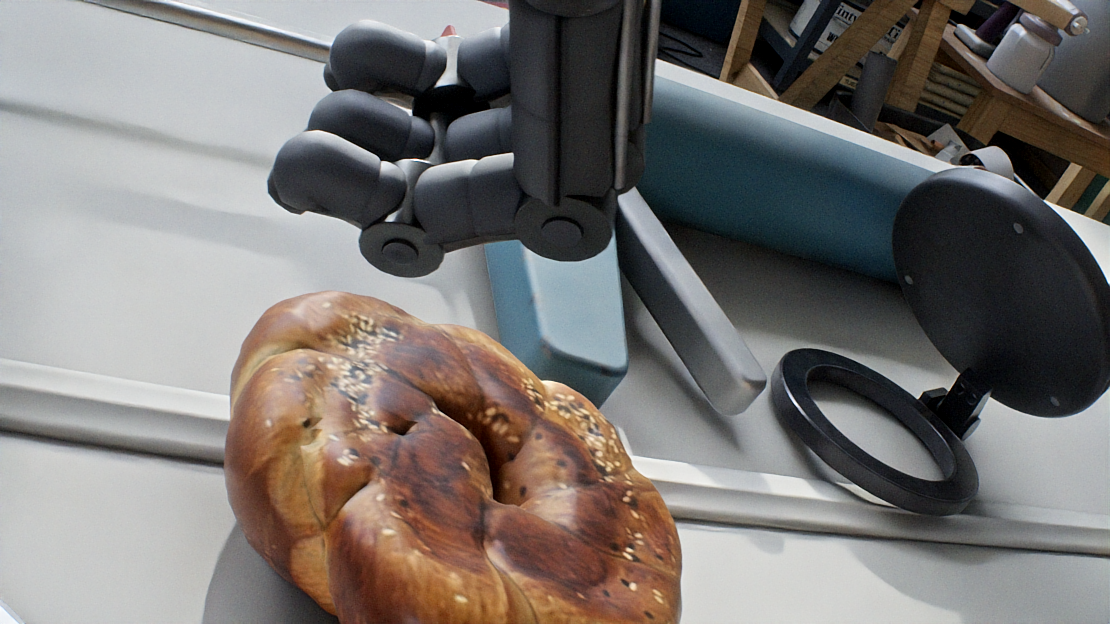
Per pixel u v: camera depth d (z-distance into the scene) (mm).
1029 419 511
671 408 387
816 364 436
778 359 446
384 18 533
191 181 364
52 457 255
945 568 385
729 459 379
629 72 142
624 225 413
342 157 159
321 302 279
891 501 386
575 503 270
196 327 313
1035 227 380
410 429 261
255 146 397
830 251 503
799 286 506
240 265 343
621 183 157
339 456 239
